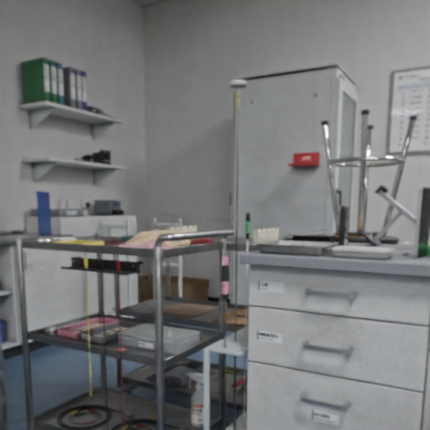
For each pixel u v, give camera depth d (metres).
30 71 3.411
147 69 4.717
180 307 2.329
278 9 3.983
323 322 1.118
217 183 4.514
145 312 2.227
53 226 3.479
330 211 3.350
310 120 3.327
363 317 1.069
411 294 1.011
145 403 1.995
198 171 4.598
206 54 4.373
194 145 4.578
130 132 4.637
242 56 4.202
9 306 3.013
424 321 1.006
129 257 3.448
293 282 1.141
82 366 2.893
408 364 1.035
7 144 3.439
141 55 4.683
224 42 4.268
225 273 1.246
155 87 4.701
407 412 1.051
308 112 3.325
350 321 1.085
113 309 4.042
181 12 4.438
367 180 1.856
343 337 1.099
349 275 1.071
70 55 3.886
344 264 1.038
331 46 3.815
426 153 3.587
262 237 1.981
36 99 3.421
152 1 4.508
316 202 3.391
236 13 4.172
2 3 3.307
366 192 1.856
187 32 4.437
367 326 1.067
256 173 3.588
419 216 1.050
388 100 3.664
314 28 3.860
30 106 3.440
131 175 4.707
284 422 1.209
